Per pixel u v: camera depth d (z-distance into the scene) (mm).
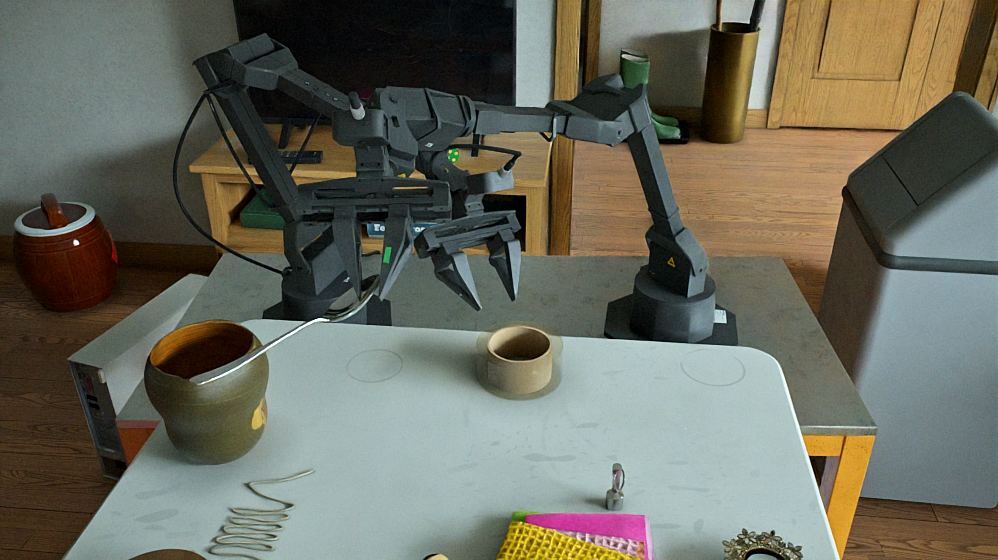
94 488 1956
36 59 2545
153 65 2514
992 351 1685
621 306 1382
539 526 817
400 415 1019
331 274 1302
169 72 2520
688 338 1275
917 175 1668
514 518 856
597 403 1038
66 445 2085
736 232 3090
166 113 2586
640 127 1053
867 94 3933
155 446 972
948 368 1717
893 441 1822
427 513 880
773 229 3111
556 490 909
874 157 1843
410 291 1442
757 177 3533
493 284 1462
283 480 920
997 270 1593
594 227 3127
